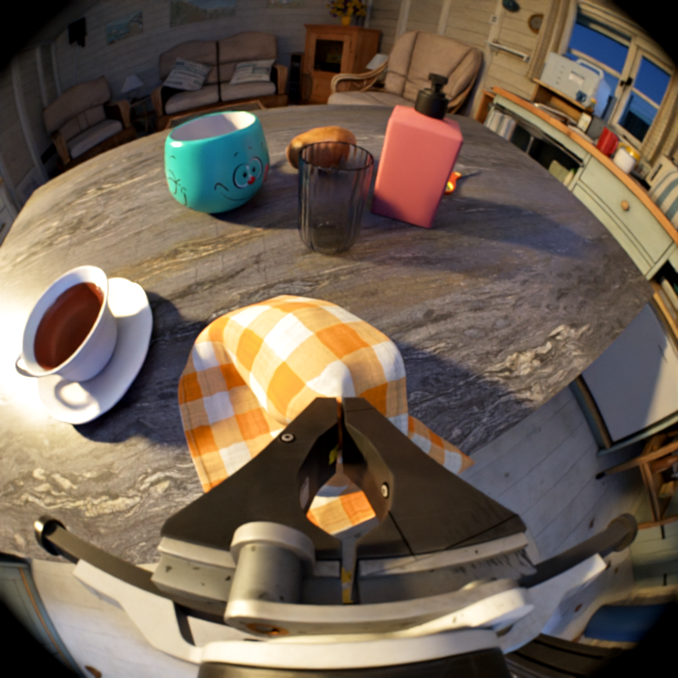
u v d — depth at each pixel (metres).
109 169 0.395
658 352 0.601
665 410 0.567
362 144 0.461
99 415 0.168
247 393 0.211
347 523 0.170
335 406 0.116
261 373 0.155
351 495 0.181
